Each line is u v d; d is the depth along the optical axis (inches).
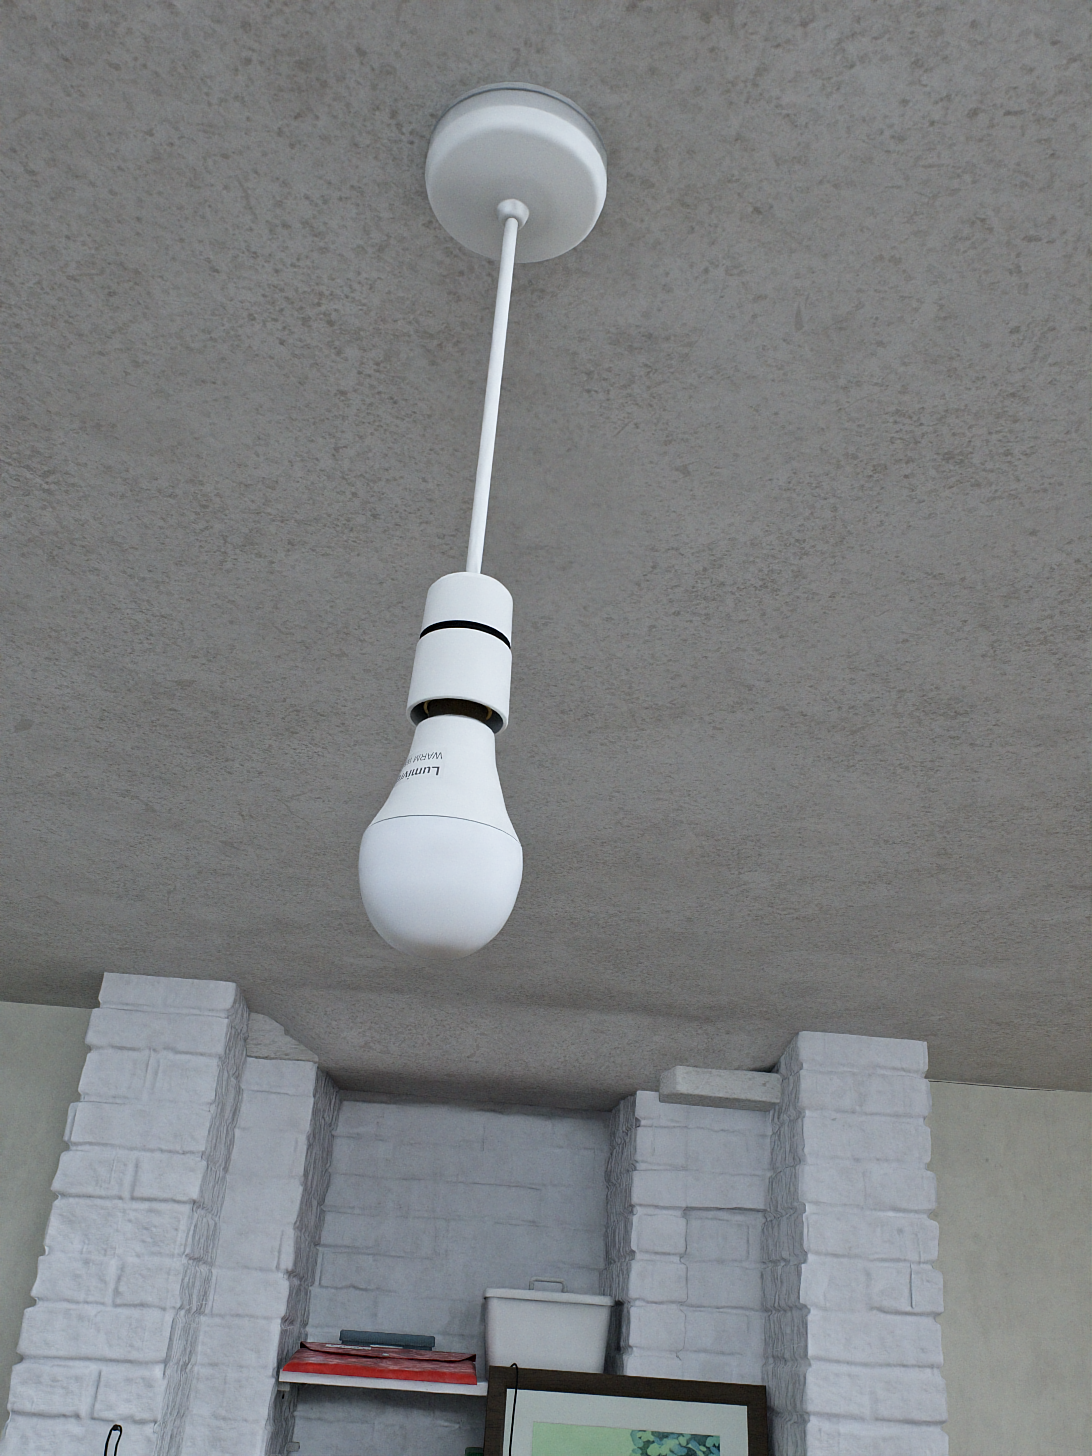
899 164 24.20
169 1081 82.05
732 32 22.03
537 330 28.77
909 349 28.53
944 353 28.57
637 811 53.69
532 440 32.26
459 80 23.21
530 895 64.53
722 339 28.64
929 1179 82.90
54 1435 73.38
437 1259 104.52
